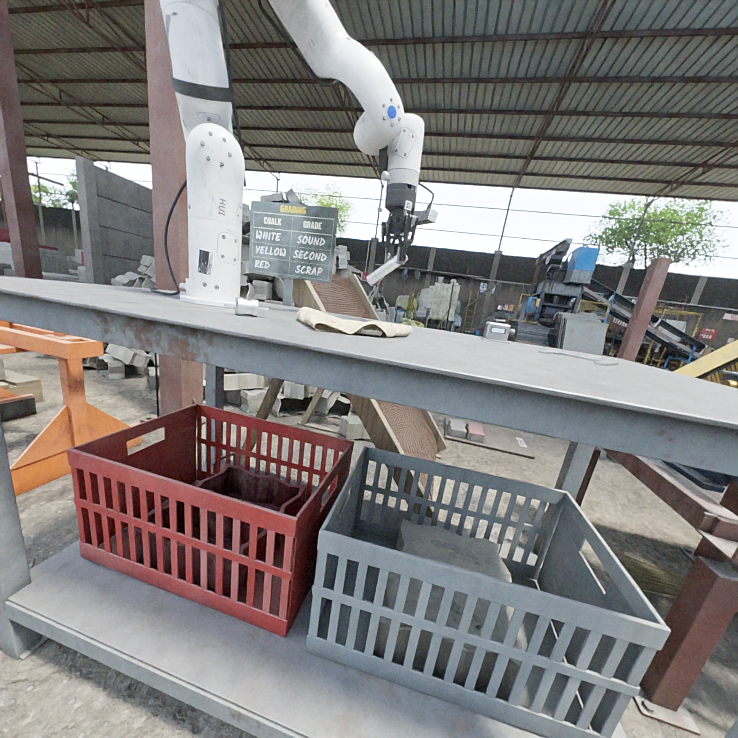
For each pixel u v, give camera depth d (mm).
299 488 927
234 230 594
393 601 617
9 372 1847
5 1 2932
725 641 949
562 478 894
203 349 370
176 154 1437
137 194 3927
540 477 1816
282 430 928
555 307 7787
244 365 361
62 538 966
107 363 2524
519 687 517
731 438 261
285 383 2098
